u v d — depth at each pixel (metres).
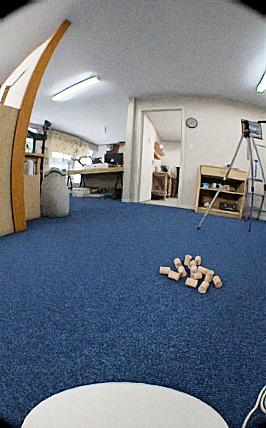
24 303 0.299
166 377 0.161
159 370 0.180
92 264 0.589
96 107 2.799
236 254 0.719
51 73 1.267
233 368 0.143
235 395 0.073
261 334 0.202
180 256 0.710
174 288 0.462
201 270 0.538
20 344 0.170
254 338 0.200
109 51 1.032
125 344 0.247
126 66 1.399
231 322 0.280
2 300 0.271
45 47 0.433
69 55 0.969
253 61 0.596
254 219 2.021
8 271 0.415
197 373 0.159
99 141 5.794
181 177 2.508
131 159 2.782
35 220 1.181
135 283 0.487
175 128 3.924
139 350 0.232
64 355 0.189
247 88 1.229
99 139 5.501
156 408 0.083
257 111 1.597
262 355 0.139
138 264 0.621
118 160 4.017
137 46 0.946
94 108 2.842
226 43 0.527
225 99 1.803
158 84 1.859
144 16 0.397
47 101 2.127
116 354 0.218
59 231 0.955
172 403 0.090
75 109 2.775
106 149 6.177
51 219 1.260
